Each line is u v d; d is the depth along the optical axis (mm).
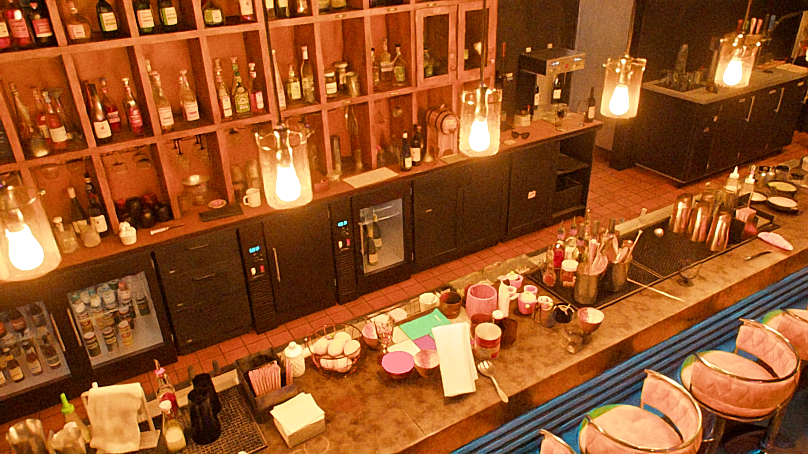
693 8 5937
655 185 6023
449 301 2494
